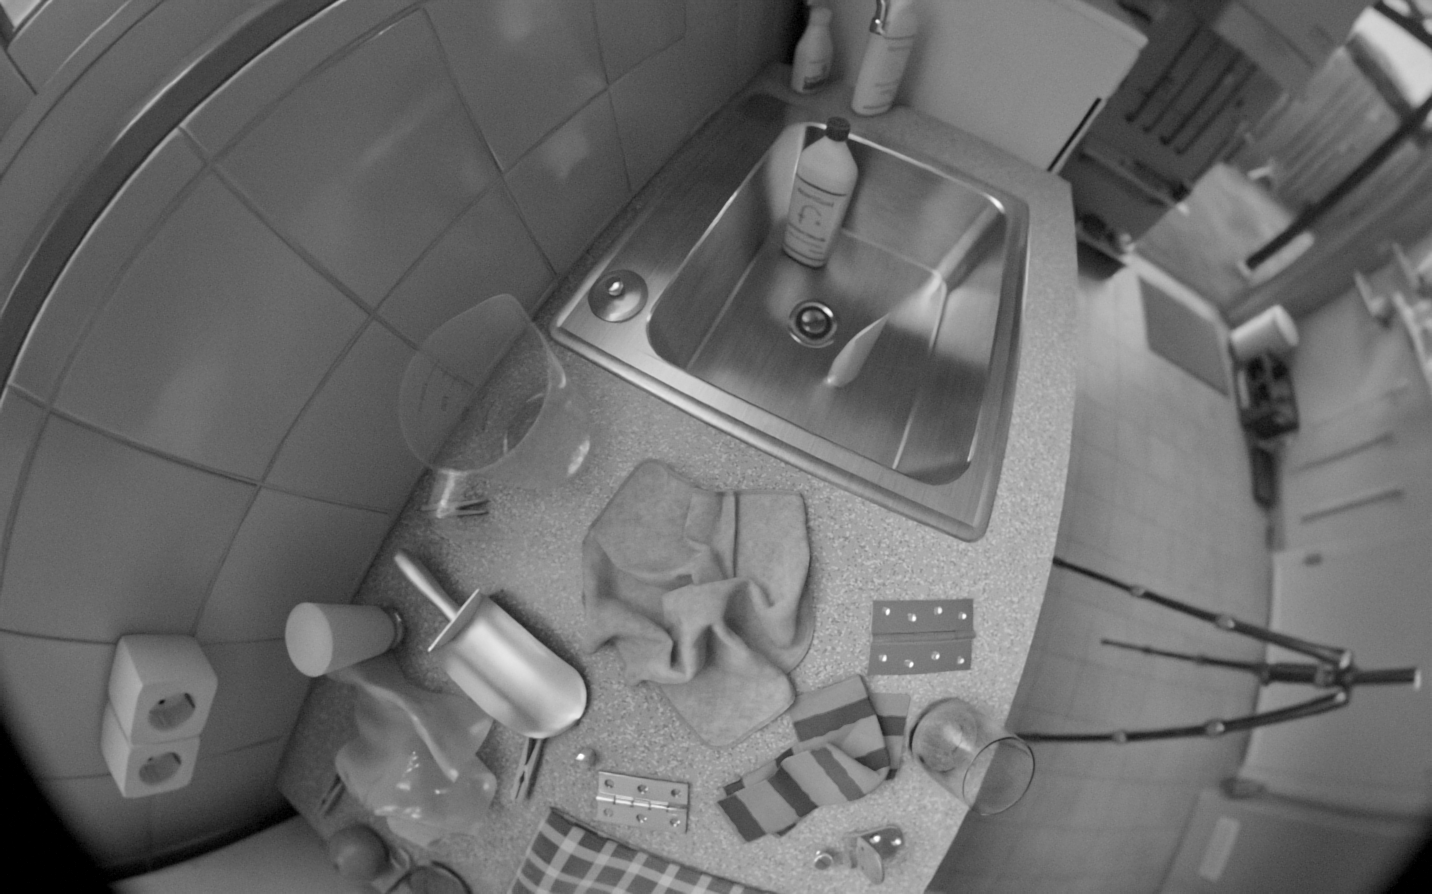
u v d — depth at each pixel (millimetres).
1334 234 992
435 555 305
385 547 299
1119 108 1309
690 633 256
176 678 76
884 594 322
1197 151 1166
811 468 369
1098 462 1299
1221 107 976
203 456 130
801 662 293
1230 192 2543
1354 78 1303
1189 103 1096
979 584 326
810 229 637
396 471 303
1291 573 920
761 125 599
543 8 252
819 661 294
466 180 273
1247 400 1390
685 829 216
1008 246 520
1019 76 556
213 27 100
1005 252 517
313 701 210
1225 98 977
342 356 223
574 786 227
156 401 99
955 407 472
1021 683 946
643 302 434
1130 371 1499
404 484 317
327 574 239
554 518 335
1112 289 1717
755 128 594
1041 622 1037
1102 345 1551
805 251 686
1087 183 1664
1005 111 618
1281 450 1238
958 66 597
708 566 299
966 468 377
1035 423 404
